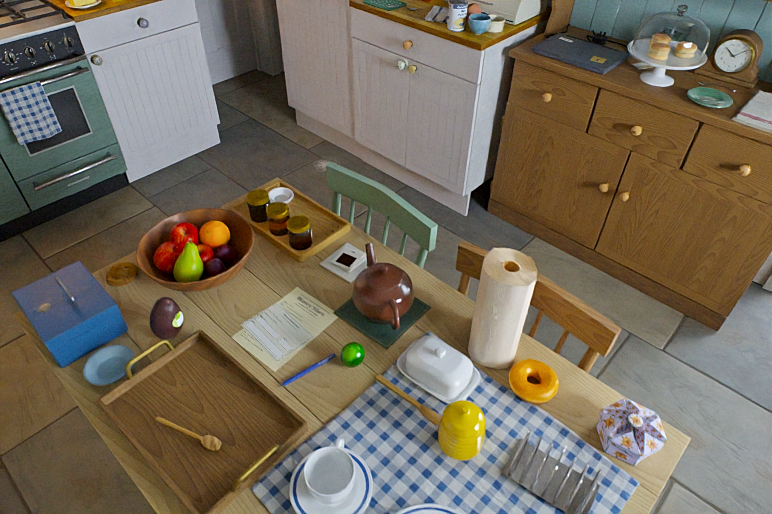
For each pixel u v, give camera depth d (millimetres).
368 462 1018
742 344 2196
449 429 984
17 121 2294
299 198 1617
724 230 2007
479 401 1117
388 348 1213
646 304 2354
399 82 2575
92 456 1817
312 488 954
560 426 1077
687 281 2215
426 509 940
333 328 1261
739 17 1996
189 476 991
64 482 1751
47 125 2379
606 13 2315
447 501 965
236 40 3852
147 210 2810
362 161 3167
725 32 2049
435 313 1298
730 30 2035
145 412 1087
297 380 1154
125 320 1272
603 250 2427
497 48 2243
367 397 1121
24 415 1927
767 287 2417
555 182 2426
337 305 1314
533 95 2284
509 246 2626
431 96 2478
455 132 2485
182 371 1161
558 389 1144
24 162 2450
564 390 1142
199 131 3094
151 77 2735
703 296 2198
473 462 1020
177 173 3057
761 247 1944
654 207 2155
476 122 2409
